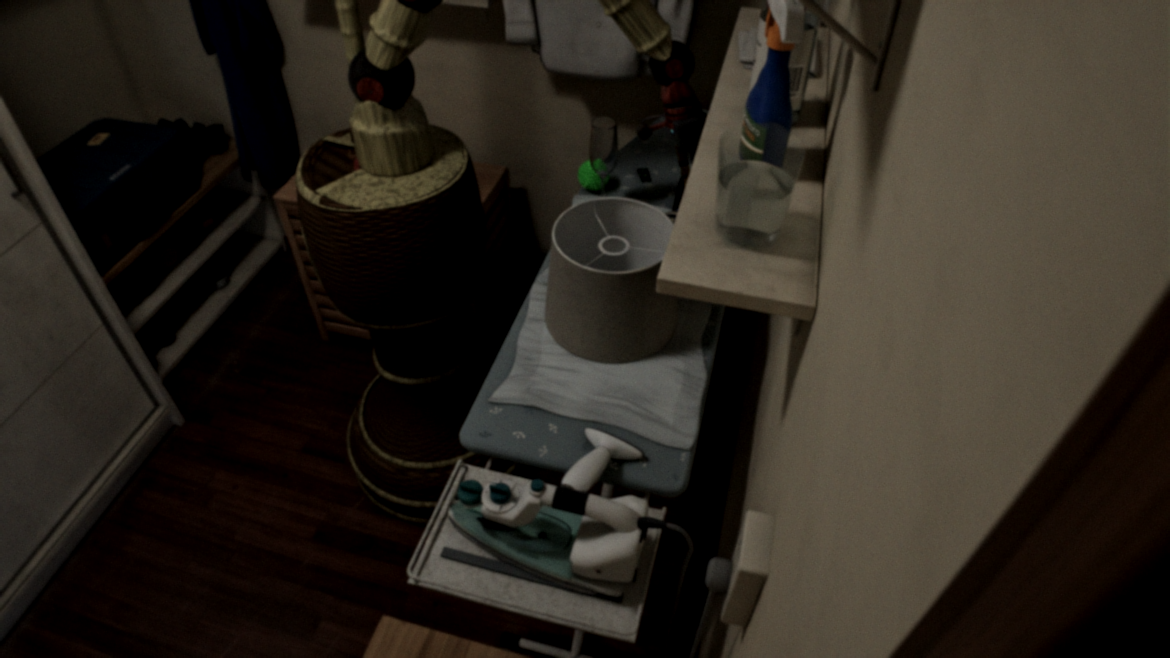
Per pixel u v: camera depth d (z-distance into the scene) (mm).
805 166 945
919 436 295
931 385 292
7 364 1626
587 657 1728
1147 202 150
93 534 1934
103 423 1952
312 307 2406
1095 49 187
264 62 2219
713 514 2058
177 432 2206
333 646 1747
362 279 1491
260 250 2778
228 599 1821
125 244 2049
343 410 2296
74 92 2280
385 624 917
